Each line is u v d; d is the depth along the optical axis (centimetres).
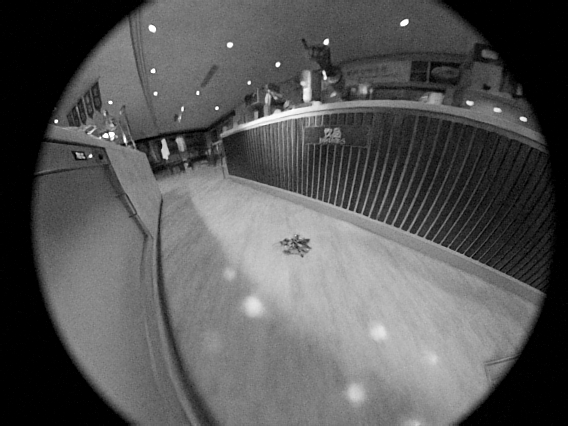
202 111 461.8
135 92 137.7
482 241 36.9
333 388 23.2
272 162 128.1
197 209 128.6
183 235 88.5
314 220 106.4
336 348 34.0
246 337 37.3
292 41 138.1
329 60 53.2
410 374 21.1
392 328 36.3
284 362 30.8
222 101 402.7
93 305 9.9
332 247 79.1
